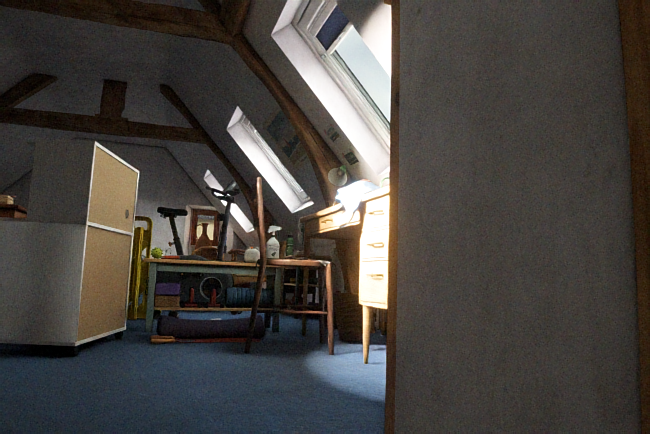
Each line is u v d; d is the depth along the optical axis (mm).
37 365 1707
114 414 1181
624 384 271
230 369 1812
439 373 455
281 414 1250
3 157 6137
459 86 460
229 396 1413
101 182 2100
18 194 7137
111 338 2468
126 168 2408
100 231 2112
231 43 3129
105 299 2199
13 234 1917
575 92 324
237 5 2721
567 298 317
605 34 302
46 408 1196
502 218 387
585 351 300
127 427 1088
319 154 3176
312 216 2761
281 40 2840
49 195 1950
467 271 426
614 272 285
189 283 4283
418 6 552
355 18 2135
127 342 2360
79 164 1977
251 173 5065
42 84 5033
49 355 1912
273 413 1256
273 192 4900
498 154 398
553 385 322
